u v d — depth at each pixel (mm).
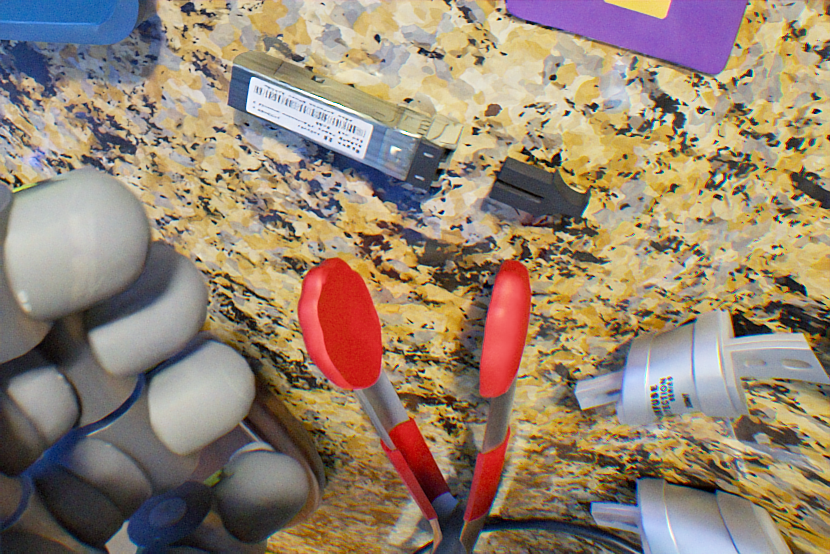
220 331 247
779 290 126
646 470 178
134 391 87
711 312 135
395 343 206
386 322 203
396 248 187
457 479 231
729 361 122
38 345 73
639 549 196
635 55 129
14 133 248
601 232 151
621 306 156
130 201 66
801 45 103
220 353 92
